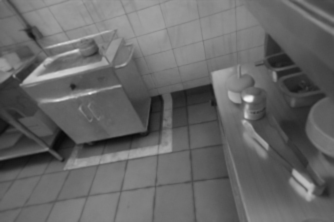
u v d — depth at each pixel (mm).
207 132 1825
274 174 487
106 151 2009
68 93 1587
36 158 2231
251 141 568
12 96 2345
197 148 1727
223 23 1757
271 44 758
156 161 1747
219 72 858
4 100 2387
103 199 1626
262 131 583
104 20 1751
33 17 1756
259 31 1806
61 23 1780
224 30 1797
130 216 1463
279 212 430
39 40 1889
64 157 2118
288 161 501
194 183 1505
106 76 1474
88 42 1580
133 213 1472
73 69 1507
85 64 1502
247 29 1793
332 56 166
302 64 216
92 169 1888
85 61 1547
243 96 589
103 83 1517
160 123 2088
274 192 459
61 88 1555
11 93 2316
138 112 1746
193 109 2105
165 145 1851
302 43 205
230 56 1968
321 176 460
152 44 1889
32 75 1631
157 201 1485
